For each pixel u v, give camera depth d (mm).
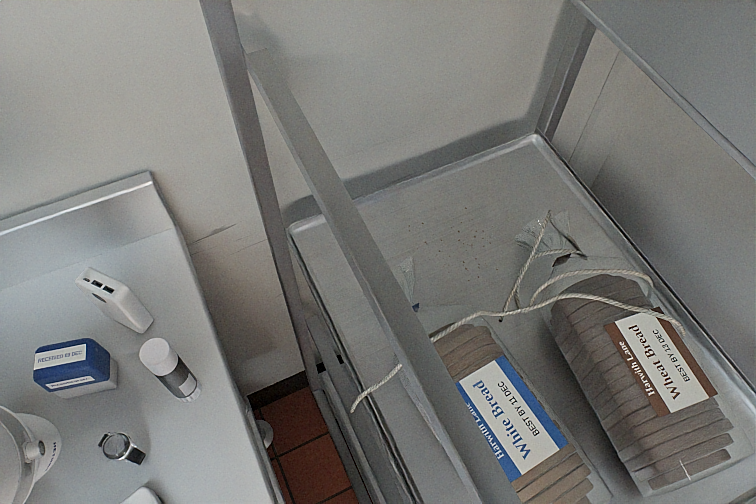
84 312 721
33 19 524
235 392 671
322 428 1531
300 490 1450
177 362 589
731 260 1083
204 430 646
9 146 614
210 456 632
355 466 1344
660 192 1187
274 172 837
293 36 664
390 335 410
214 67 650
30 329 709
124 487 614
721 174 1032
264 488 615
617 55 990
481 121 968
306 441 1513
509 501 366
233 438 642
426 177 901
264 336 1249
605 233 857
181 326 712
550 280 707
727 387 735
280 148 803
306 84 731
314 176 502
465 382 618
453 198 888
